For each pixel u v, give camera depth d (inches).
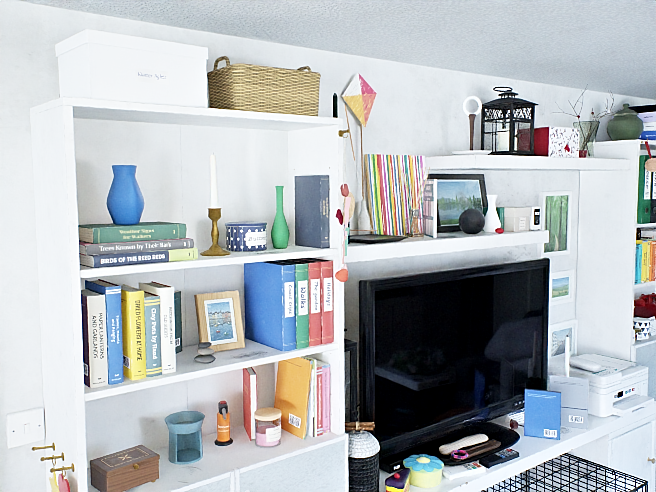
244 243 73.58
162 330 65.34
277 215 77.19
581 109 126.39
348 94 89.47
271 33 77.39
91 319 60.85
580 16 71.07
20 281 65.97
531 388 109.12
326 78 87.95
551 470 107.28
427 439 93.56
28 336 66.80
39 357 67.60
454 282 95.34
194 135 75.66
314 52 86.43
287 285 73.58
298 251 74.09
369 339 85.25
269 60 82.22
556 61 96.83
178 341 73.85
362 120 91.04
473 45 84.95
